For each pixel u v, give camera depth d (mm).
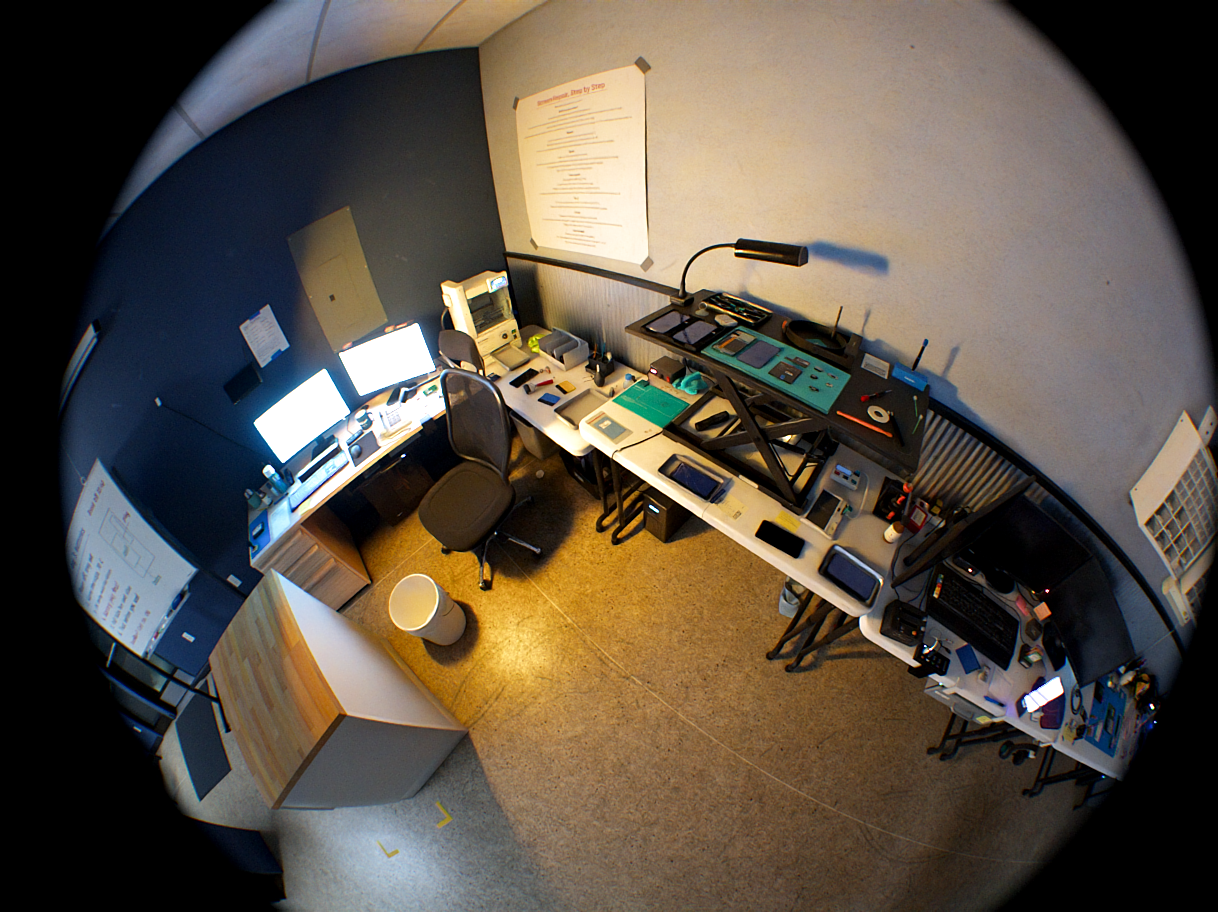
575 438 1507
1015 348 600
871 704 1265
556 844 890
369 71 652
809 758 1138
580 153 1209
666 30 607
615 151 1109
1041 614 634
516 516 2151
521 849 847
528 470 2409
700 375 1448
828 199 782
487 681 1455
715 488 1102
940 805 712
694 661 1545
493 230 1895
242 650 592
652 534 2039
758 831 909
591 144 1144
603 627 1680
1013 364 626
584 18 661
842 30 344
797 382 814
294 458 1478
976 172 414
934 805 729
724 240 1115
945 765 882
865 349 1000
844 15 294
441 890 548
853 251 836
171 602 533
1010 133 250
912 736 1077
